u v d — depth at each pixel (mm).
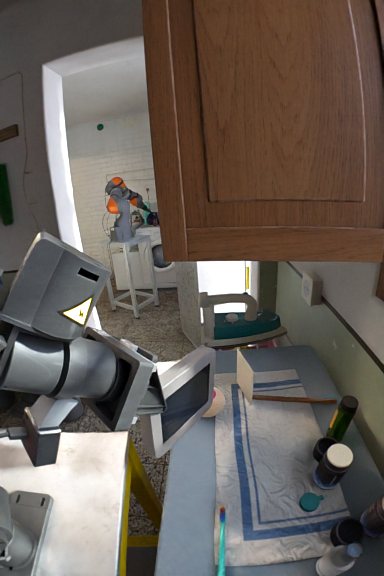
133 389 205
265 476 335
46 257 144
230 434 425
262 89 275
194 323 2062
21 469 322
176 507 299
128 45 895
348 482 294
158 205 364
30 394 1629
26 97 936
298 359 610
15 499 260
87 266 159
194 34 262
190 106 306
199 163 334
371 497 258
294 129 287
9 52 831
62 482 312
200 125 313
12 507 246
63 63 924
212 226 364
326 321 668
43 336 161
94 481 322
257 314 751
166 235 379
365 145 272
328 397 466
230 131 306
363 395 454
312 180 306
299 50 242
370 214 304
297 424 425
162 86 297
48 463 174
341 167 290
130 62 1694
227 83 281
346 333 549
